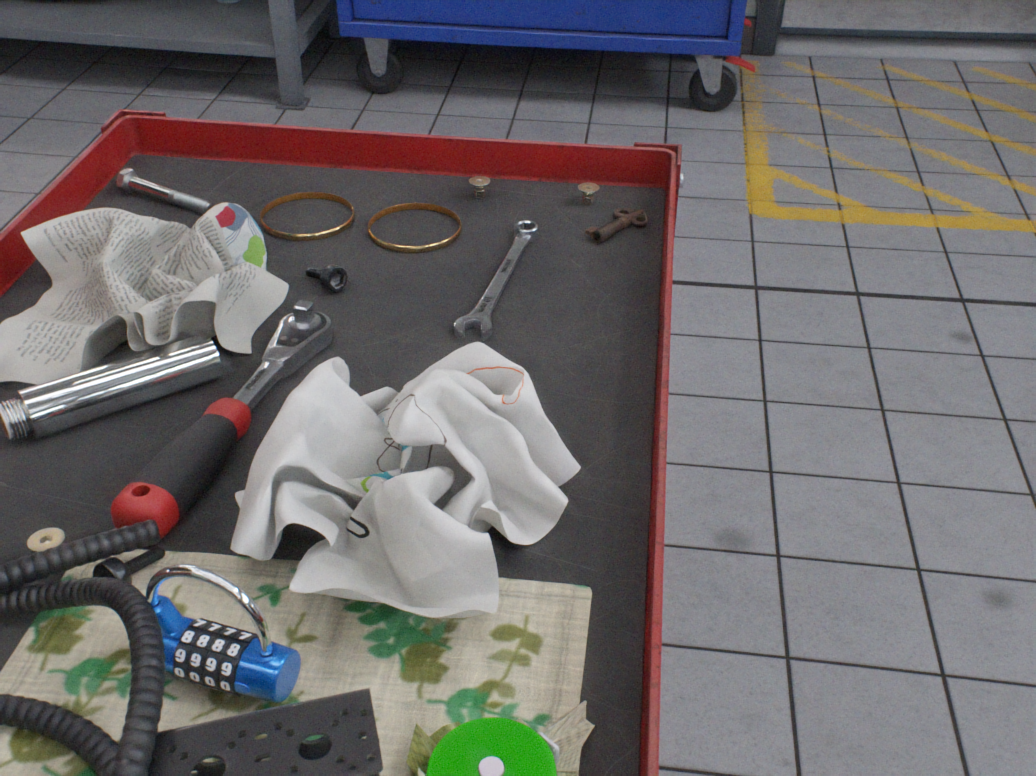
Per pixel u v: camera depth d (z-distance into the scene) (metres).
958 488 1.911
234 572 0.557
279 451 0.538
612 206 0.869
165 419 0.653
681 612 1.679
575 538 0.579
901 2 3.521
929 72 3.374
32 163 2.830
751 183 2.801
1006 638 1.655
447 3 3.026
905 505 1.875
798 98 3.224
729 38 2.977
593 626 0.532
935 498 1.888
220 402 0.630
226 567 0.559
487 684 0.504
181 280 0.725
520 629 0.529
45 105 3.111
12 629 0.530
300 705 0.449
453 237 0.818
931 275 2.456
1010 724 1.538
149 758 0.421
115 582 0.496
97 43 3.101
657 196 0.882
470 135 3.011
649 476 0.618
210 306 0.694
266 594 0.545
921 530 1.827
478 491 0.532
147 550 0.568
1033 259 2.513
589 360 0.705
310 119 3.076
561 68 3.395
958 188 2.783
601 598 0.546
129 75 3.289
